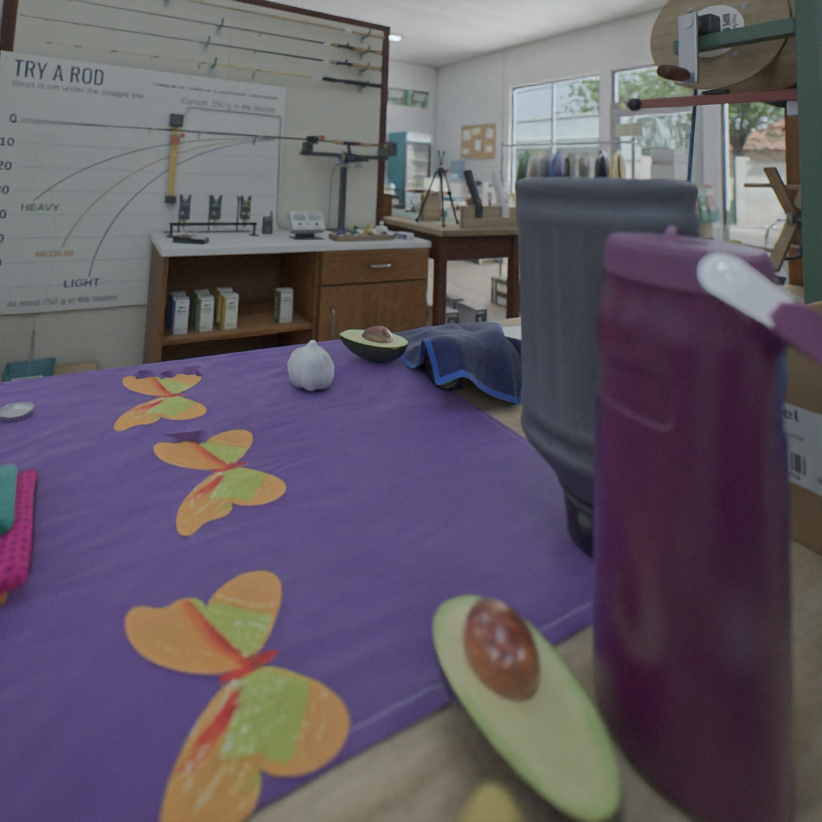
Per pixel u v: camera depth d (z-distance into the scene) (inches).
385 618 11.30
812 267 30.72
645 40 239.34
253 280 92.66
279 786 8.14
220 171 91.23
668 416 8.69
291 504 14.95
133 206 84.06
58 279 78.41
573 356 13.06
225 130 92.08
